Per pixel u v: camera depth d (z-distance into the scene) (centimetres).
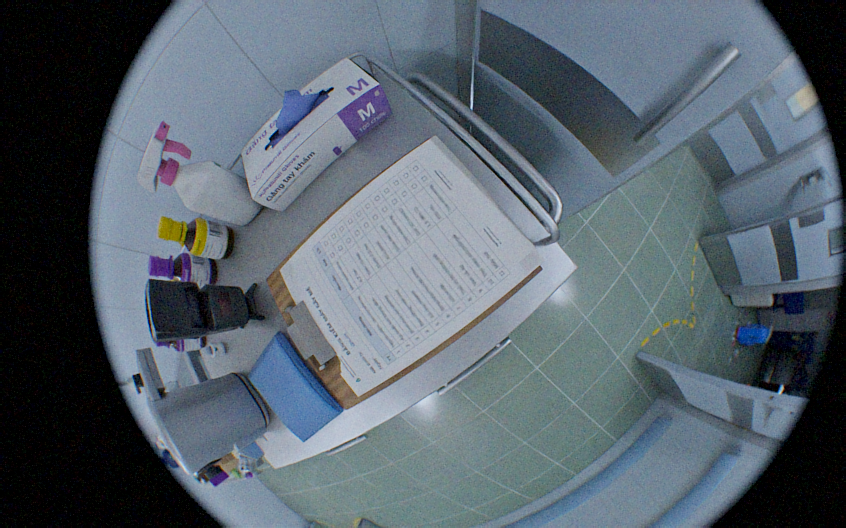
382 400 22.1
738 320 103.5
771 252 48.7
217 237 21.1
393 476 87.6
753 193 81.4
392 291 24.0
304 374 21.2
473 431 97.3
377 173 27.2
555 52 33.8
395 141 28.1
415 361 22.9
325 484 79.3
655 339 105.9
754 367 86.3
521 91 52.0
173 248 19.8
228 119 20.2
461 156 27.7
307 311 23.3
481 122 31.4
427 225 25.0
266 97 24.3
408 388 22.5
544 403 100.6
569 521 48.1
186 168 11.2
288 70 23.8
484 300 23.6
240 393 17.0
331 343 23.0
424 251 24.6
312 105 22.1
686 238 118.4
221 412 11.0
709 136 107.8
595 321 109.2
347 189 26.8
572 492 72.3
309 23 19.0
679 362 101.2
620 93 29.8
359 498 78.7
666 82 20.2
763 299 64.5
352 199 25.7
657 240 117.9
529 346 107.2
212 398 11.2
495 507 81.1
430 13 32.8
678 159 131.1
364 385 22.0
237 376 19.2
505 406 100.6
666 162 129.6
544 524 54.4
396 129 28.5
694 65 13.6
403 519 74.7
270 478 69.1
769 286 54.0
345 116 22.9
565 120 47.5
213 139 19.6
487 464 91.8
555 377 103.6
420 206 25.4
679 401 76.5
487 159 22.4
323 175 27.2
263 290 24.1
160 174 7.3
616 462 74.1
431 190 25.7
